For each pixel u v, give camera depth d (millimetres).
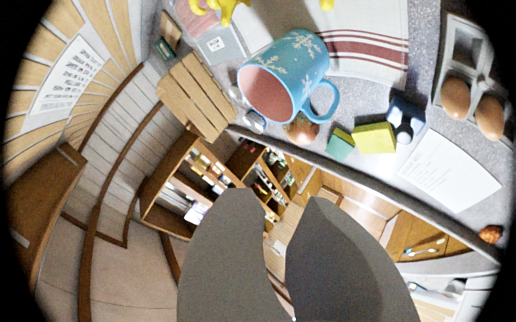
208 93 480
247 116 474
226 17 129
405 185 240
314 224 74
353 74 174
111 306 293
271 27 194
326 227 63
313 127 311
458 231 121
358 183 345
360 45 132
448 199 140
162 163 1055
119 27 196
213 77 475
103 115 643
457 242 223
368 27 104
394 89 140
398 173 237
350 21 114
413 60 90
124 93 716
